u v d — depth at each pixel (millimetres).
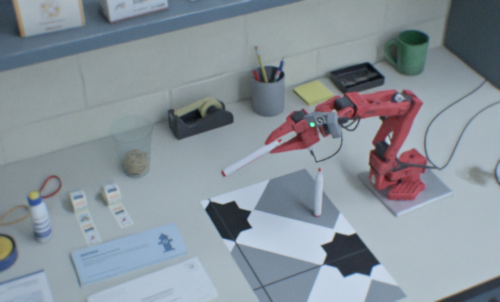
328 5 1911
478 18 1977
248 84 1946
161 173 1741
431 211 1635
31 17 1319
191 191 1692
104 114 1811
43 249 1560
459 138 1822
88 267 1510
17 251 1539
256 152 1451
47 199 1677
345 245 1559
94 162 1773
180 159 1779
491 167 1745
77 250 1557
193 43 1803
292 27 1902
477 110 1916
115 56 1733
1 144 1738
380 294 1458
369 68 2054
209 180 1720
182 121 1806
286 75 1983
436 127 1864
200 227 1605
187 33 1780
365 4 1960
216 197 1675
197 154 1792
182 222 1617
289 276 1495
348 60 2046
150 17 1385
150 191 1694
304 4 1877
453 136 1835
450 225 1602
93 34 1340
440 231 1588
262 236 1581
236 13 1438
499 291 1593
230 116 1863
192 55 1822
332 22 1948
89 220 1623
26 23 1322
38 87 1695
